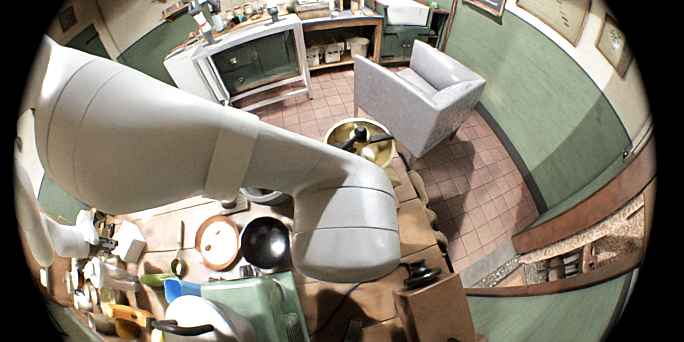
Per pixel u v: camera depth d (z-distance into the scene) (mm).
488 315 317
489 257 1096
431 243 417
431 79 1307
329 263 117
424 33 1874
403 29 1810
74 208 615
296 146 124
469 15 1330
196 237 432
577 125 650
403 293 298
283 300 345
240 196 492
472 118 1798
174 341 108
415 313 253
